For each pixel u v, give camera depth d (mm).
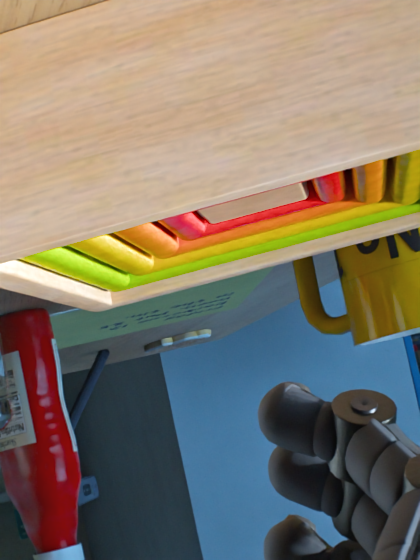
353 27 296
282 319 1841
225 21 301
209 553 1743
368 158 295
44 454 844
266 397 198
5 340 857
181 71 302
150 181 301
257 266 461
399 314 560
